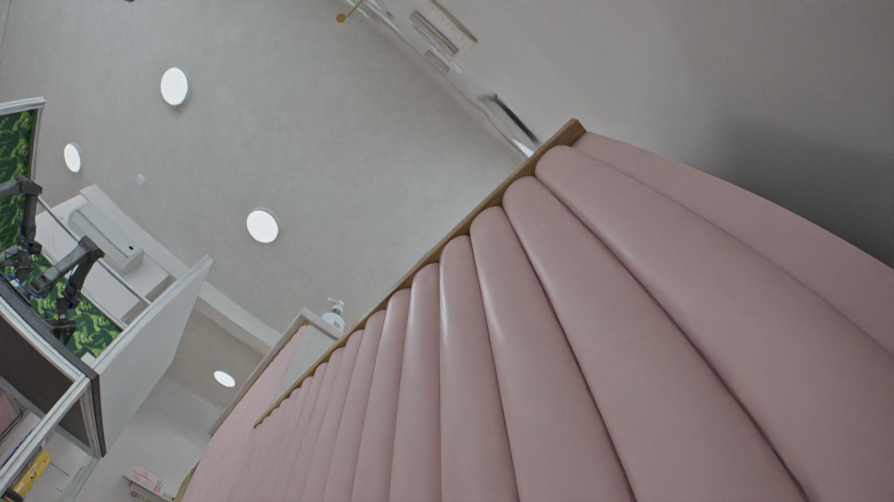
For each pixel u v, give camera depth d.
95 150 1.968
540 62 0.332
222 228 2.482
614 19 0.153
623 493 0.064
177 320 1.249
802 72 0.070
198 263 1.201
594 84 0.262
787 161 0.110
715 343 0.069
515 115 0.890
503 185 0.249
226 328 2.760
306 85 2.002
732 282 0.071
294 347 0.586
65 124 1.776
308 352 0.602
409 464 0.123
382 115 2.154
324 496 0.152
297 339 0.607
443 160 2.339
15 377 0.642
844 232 0.094
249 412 0.540
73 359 0.563
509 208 0.227
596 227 0.143
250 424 0.449
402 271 2.779
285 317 2.980
